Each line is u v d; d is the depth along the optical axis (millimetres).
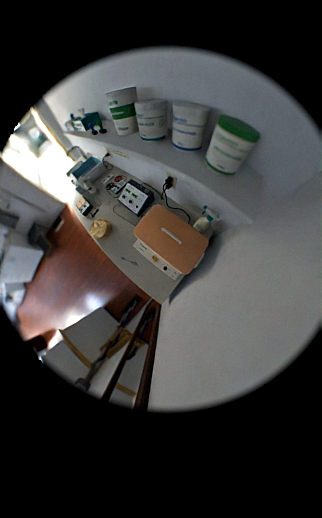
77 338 472
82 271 1344
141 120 174
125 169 790
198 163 208
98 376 235
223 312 183
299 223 117
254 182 199
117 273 1367
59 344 301
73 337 451
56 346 267
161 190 720
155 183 689
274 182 194
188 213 695
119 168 840
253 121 121
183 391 60
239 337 101
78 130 349
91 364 302
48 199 1286
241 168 212
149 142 238
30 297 1004
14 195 609
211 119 179
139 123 186
